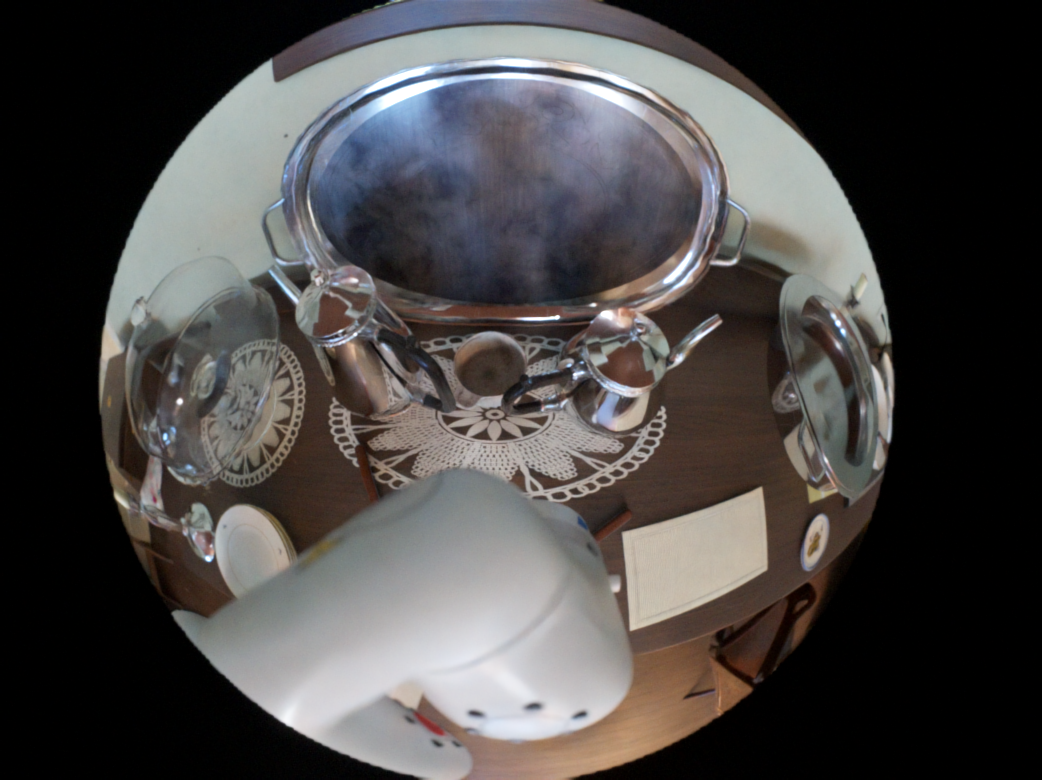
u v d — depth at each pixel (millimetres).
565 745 780
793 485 388
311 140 273
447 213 382
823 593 849
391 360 347
